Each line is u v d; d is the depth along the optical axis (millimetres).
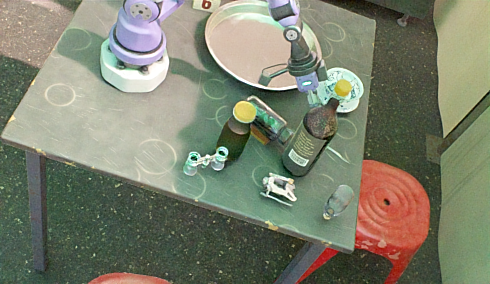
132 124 1227
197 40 1420
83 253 1803
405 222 1642
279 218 1191
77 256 1793
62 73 1255
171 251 1885
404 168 2361
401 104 2573
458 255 1997
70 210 1873
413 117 2546
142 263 1836
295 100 1393
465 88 2401
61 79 1245
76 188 1923
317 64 1193
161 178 1171
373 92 2569
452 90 2502
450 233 2084
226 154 1190
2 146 1939
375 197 1662
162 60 1287
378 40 2786
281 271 1949
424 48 2846
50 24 2298
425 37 2899
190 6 1483
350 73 1378
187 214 1978
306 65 1182
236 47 1438
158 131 1235
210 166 1219
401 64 2730
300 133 1165
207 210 2007
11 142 1136
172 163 1198
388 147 2404
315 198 1244
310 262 1344
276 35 1502
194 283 1844
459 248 2000
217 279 1872
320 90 1422
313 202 1237
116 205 1926
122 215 1912
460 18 2667
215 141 1260
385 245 1592
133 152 1189
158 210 1957
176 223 1947
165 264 1854
